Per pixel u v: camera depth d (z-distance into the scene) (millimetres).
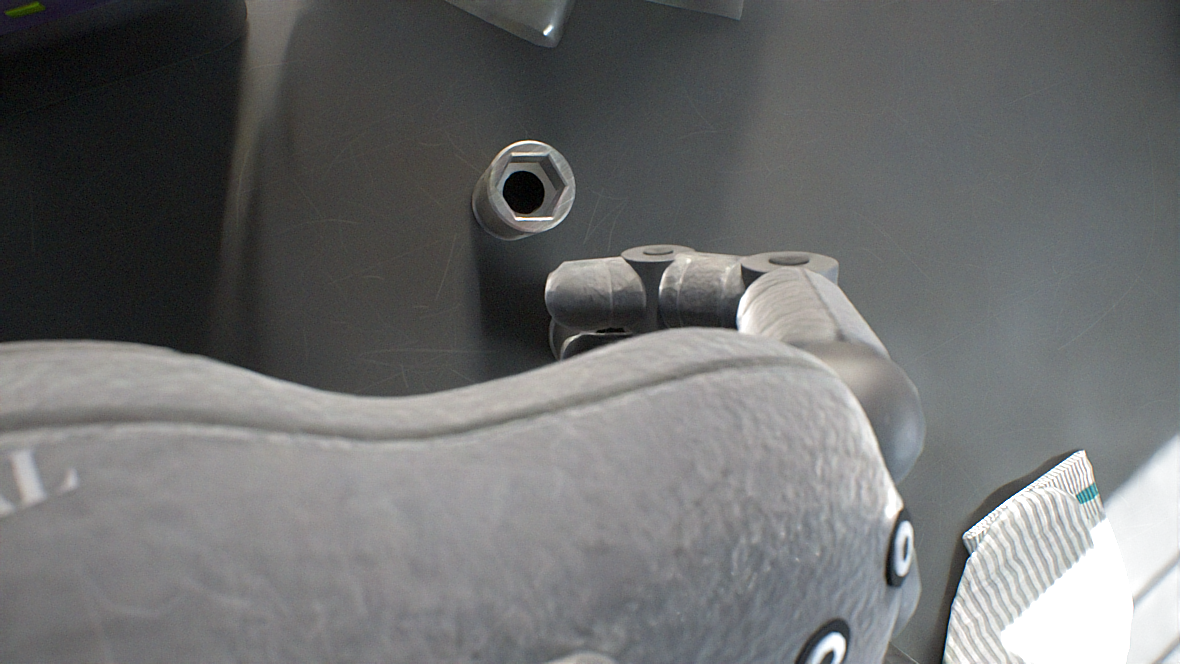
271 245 176
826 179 223
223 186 171
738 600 50
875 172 229
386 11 178
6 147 157
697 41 205
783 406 56
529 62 191
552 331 195
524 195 194
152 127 165
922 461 249
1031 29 242
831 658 59
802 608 55
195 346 174
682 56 204
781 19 212
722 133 211
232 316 175
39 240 161
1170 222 273
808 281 97
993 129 242
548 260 199
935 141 235
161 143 166
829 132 222
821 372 62
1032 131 247
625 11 197
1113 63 255
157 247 169
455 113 186
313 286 180
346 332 184
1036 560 261
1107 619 282
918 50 229
